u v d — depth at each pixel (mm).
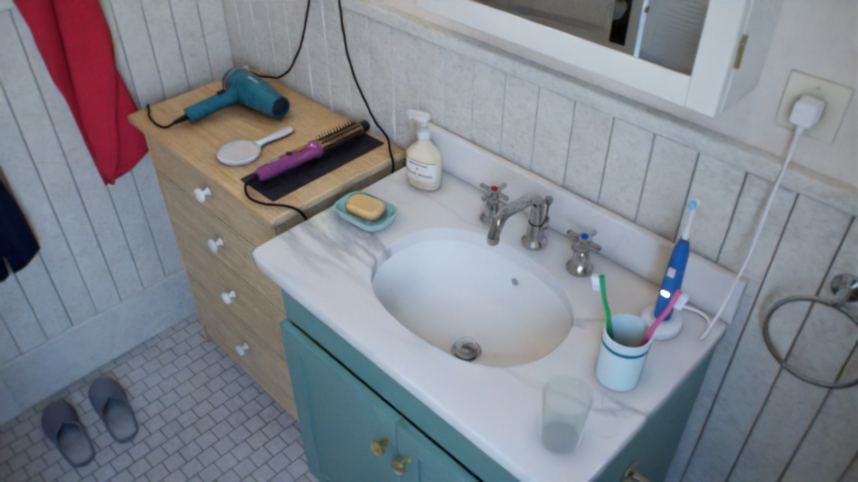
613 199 1268
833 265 1023
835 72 911
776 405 1215
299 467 1928
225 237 1717
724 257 1154
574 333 1157
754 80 973
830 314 1062
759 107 1007
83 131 1802
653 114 1113
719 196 1108
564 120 1266
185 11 1887
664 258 1204
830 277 1034
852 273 1007
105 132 1811
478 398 1055
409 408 1245
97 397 2041
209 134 1678
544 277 1289
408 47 1479
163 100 1961
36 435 2008
